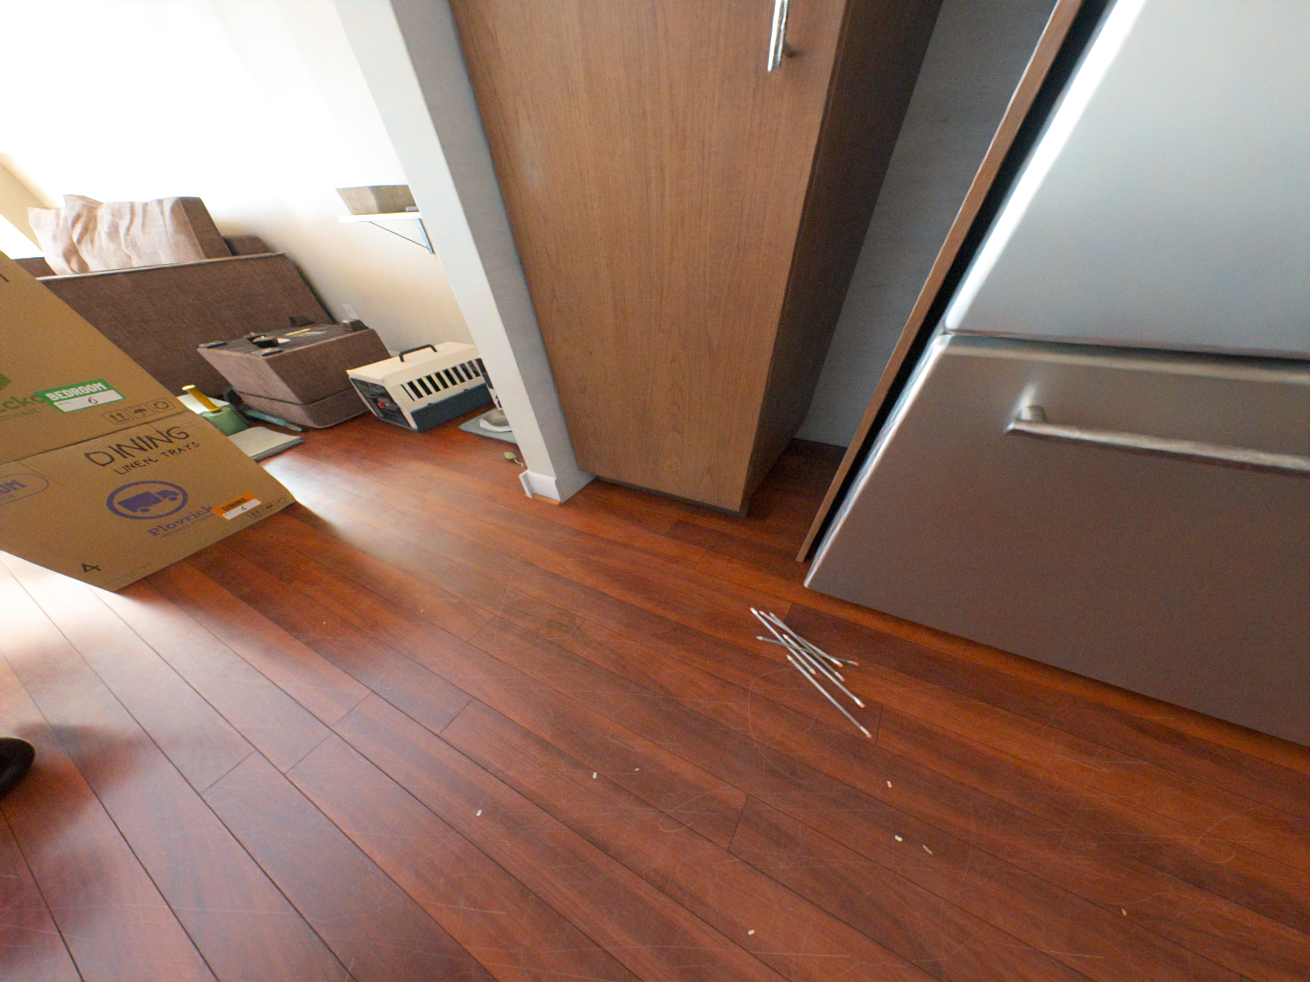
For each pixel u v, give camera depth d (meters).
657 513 1.139
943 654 0.762
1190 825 0.549
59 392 0.813
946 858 0.534
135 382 0.889
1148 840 0.539
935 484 0.511
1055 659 0.647
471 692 0.747
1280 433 0.334
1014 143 0.700
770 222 0.521
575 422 1.017
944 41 0.695
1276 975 0.445
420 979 0.472
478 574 0.984
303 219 1.750
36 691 0.790
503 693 0.742
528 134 0.572
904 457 0.503
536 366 0.889
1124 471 0.406
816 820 0.572
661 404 0.841
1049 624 0.598
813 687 0.724
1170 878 0.509
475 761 0.654
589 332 0.785
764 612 0.857
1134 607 0.514
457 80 0.553
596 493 1.230
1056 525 0.480
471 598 0.925
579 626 0.851
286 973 0.480
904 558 0.631
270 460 1.494
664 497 1.197
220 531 1.126
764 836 0.561
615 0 0.435
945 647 0.773
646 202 0.569
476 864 0.552
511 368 0.857
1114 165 0.273
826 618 0.838
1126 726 0.649
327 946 0.496
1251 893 0.495
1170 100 0.246
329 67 1.207
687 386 0.776
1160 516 0.422
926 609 0.697
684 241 0.585
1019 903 0.498
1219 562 0.429
